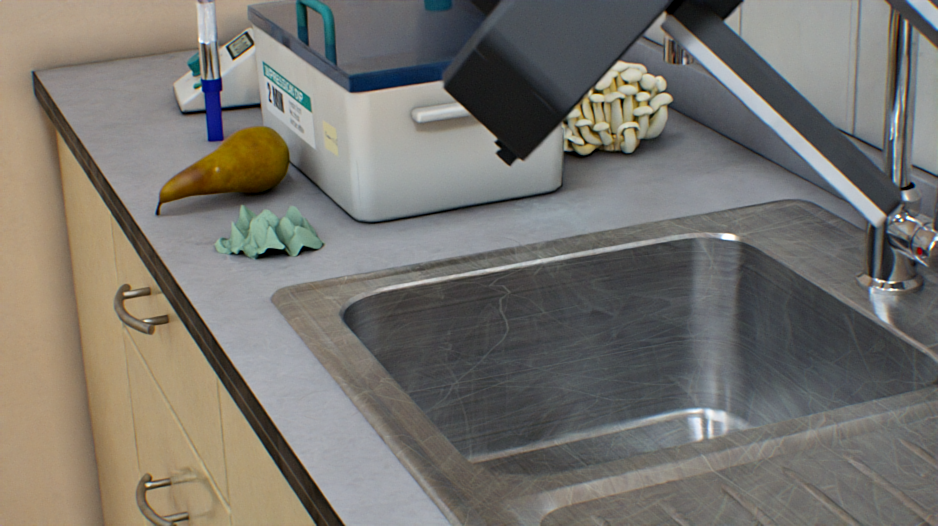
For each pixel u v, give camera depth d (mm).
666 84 1828
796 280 1397
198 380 1497
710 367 1508
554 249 1451
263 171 1584
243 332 1317
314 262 1447
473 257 1436
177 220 1553
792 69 1617
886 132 1311
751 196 1566
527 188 1573
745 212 1519
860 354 1322
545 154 1567
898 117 1300
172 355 1595
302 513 1220
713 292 1489
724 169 1638
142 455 1871
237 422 1374
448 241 1483
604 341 1473
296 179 1649
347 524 1045
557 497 1068
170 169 1690
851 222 1497
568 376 1469
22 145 2096
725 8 347
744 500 1059
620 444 1473
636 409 1504
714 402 1515
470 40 339
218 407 1437
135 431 1888
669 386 1510
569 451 1464
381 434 1150
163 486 1723
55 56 2075
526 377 1454
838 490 1071
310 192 1612
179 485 1681
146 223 1549
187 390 1553
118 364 1922
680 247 1476
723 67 341
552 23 332
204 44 1729
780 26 1623
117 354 1916
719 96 1727
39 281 2163
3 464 2227
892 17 1277
